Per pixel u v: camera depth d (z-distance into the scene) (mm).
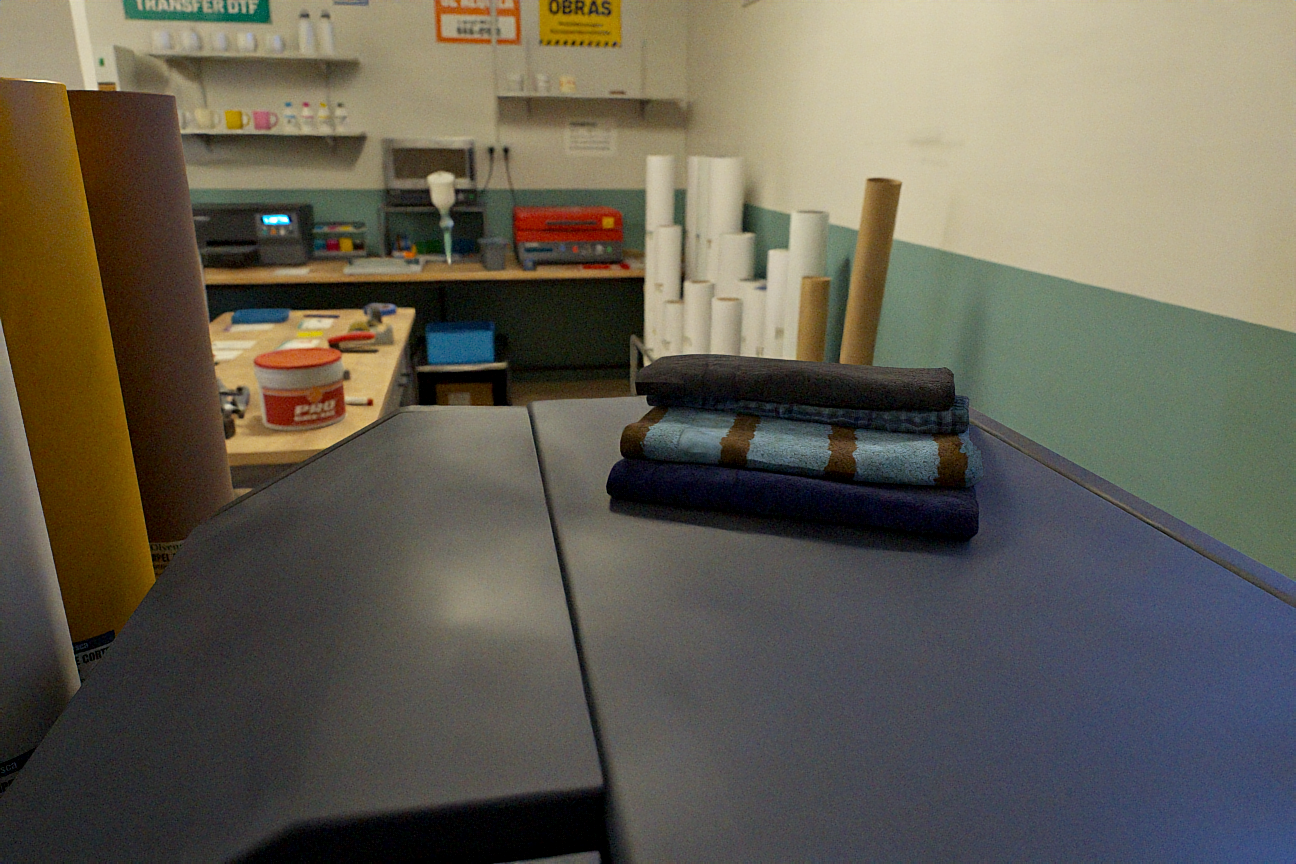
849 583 394
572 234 4620
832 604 376
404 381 3004
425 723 297
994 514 469
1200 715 305
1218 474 1487
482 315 5213
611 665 331
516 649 340
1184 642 350
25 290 567
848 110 2876
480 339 4554
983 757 283
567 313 5300
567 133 4978
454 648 341
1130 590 390
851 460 463
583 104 4950
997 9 2043
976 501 451
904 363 2576
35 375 582
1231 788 270
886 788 269
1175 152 1545
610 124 5004
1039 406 1958
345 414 2019
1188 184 1520
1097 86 1729
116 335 736
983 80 2112
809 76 3192
